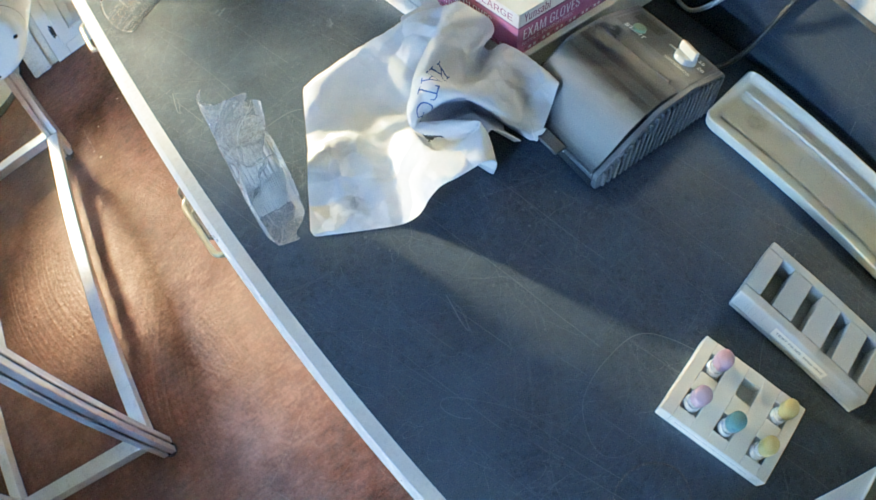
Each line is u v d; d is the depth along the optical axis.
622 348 0.519
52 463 1.269
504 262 0.563
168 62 0.714
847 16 0.522
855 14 0.517
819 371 0.476
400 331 0.534
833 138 0.607
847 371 0.461
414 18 0.644
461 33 0.586
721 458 0.458
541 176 0.607
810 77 0.617
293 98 0.669
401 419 0.496
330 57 0.698
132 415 1.205
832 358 0.468
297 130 0.646
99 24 0.770
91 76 1.928
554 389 0.504
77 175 1.708
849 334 0.477
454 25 0.588
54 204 1.659
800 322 0.514
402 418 0.497
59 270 1.544
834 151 0.611
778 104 0.645
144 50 0.730
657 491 0.456
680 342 0.519
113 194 1.664
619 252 0.564
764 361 0.504
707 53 0.691
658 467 0.466
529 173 0.609
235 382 1.385
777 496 0.442
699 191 0.594
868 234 0.558
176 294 1.501
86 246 1.448
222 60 0.708
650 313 0.533
